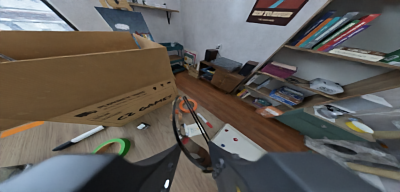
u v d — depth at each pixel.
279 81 1.048
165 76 0.300
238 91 1.556
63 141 0.304
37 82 0.127
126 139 0.320
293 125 1.016
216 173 0.065
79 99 0.181
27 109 0.142
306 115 0.841
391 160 0.673
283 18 0.725
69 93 0.162
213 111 1.233
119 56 0.167
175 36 1.604
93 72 0.160
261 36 0.899
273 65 0.822
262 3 0.747
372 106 0.618
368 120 0.788
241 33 1.002
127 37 0.337
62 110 0.176
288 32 0.758
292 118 0.964
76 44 0.270
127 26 0.840
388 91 0.627
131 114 0.344
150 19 1.185
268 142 0.972
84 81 0.162
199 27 1.320
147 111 0.408
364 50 0.495
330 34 0.586
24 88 0.123
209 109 1.254
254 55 1.065
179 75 1.908
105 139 0.321
